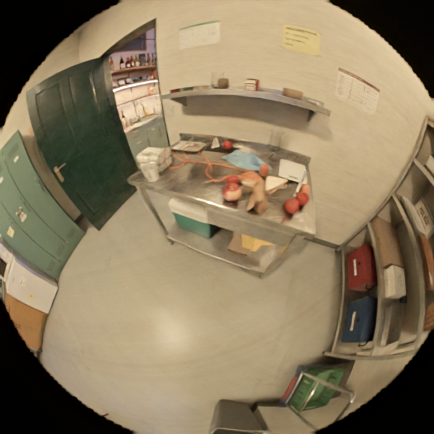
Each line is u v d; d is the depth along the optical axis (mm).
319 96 508
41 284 542
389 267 505
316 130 674
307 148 790
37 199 606
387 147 446
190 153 903
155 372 583
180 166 795
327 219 1136
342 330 662
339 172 790
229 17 241
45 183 831
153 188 692
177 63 581
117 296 1008
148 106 2109
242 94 544
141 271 1213
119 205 1729
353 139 579
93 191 1260
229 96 720
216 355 764
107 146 1231
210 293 1123
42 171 731
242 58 490
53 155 610
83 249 1281
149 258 1310
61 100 389
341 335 633
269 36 317
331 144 687
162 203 1807
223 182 692
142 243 1417
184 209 1035
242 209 580
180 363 689
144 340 782
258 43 379
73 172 922
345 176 784
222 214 676
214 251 1179
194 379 591
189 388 517
